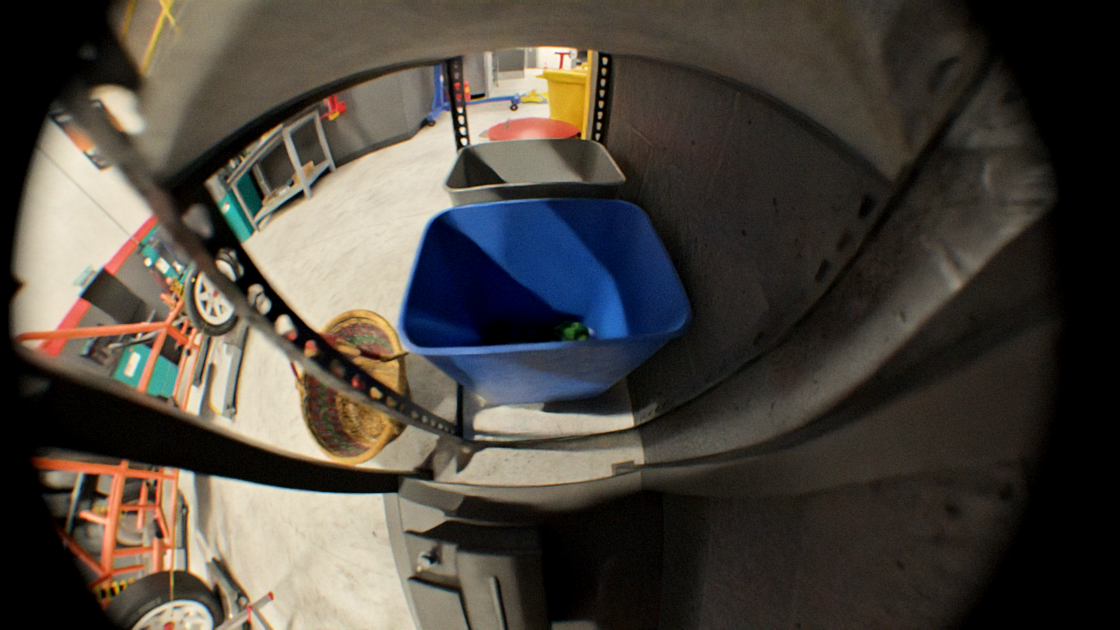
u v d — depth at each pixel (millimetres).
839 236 76
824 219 98
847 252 70
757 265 216
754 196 195
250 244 1233
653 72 291
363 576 244
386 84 1146
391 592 237
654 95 329
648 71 304
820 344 119
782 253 170
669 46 94
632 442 576
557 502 353
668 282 339
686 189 340
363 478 256
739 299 257
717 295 305
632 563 264
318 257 944
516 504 349
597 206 415
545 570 161
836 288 89
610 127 604
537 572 157
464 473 528
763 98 96
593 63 564
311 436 351
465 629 83
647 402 558
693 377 339
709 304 327
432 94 1931
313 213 1226
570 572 263
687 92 234
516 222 432
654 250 372
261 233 1295
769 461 110
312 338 146
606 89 483
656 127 371
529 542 231
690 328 384
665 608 182
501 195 454
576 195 466
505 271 525
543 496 359
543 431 566
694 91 217
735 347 243
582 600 214
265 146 666
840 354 90
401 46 78
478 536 245
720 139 217
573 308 643
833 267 90
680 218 378
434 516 320
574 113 900
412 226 1006
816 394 115
